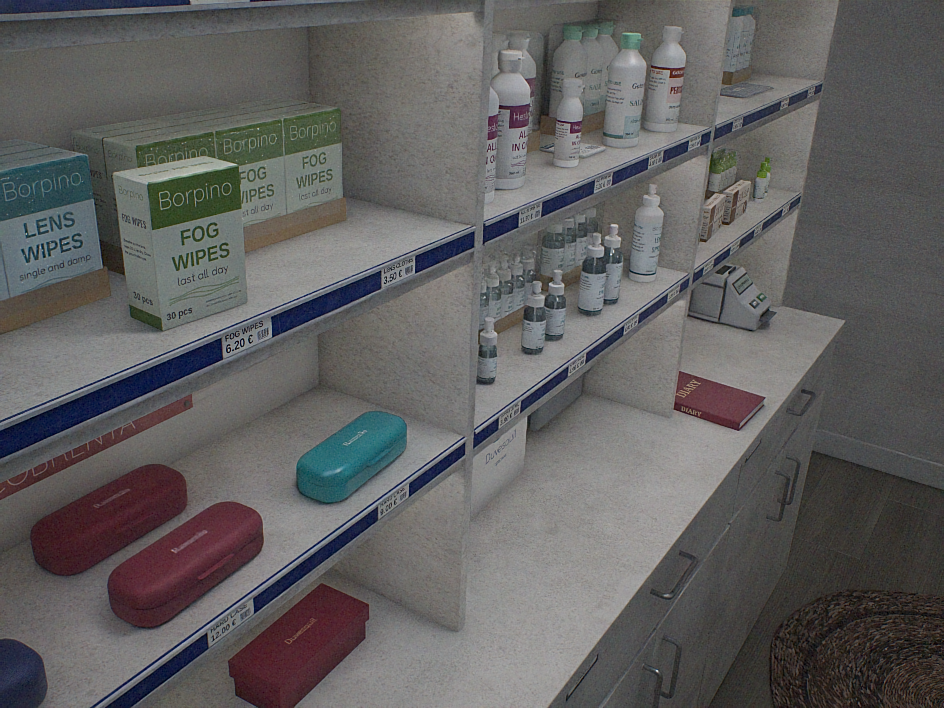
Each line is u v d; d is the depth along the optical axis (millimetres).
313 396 1286
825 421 3624
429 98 1062
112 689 791
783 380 2146
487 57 1015
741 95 2024
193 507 1035
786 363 2232
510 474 1693
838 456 3628
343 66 1113
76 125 897
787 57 2344
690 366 2193
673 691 1741
